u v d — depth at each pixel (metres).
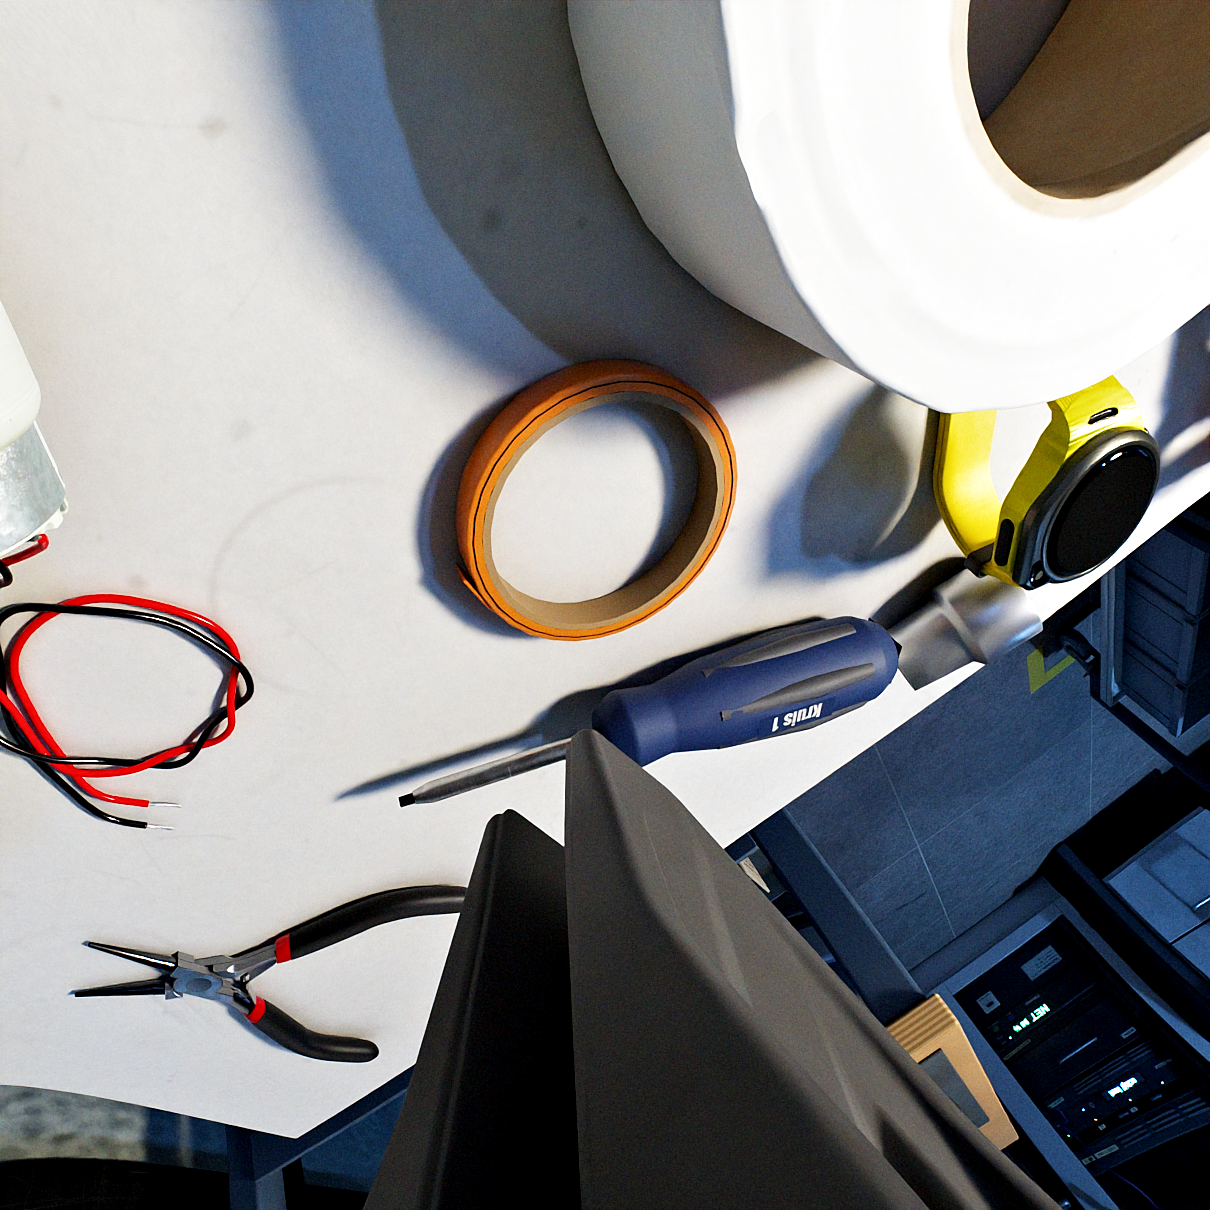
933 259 0.125
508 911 0.063
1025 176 0.146
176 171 0.124
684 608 0.228
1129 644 1.511
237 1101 0.297
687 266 0.160
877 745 1.736
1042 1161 2.569
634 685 0.240
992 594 0.242
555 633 0.200
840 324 0.126
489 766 0.214
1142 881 2.349
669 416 0.188
